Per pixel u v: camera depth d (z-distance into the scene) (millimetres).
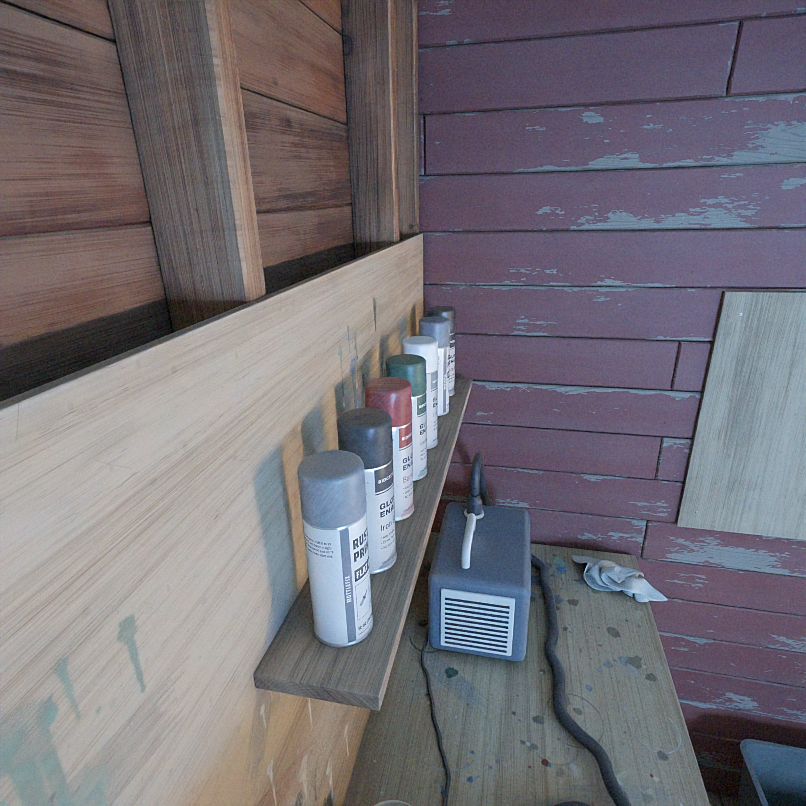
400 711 1031
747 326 1187
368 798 887
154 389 356
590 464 1402
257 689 538
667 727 993
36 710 283
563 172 1165
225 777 486
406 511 765
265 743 565
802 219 1103
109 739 337
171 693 397
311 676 521
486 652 1118
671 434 1326
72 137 401
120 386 326
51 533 284
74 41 399
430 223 1261
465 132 1174
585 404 1345
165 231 488
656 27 1046
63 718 301
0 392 359
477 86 1137
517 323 1305
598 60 1076
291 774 644
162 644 382
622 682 1082
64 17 392
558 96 1113
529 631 1208
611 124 1111
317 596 538
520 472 1455
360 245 1066
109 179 438
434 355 915
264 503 526
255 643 527
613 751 952
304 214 825
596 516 1457
